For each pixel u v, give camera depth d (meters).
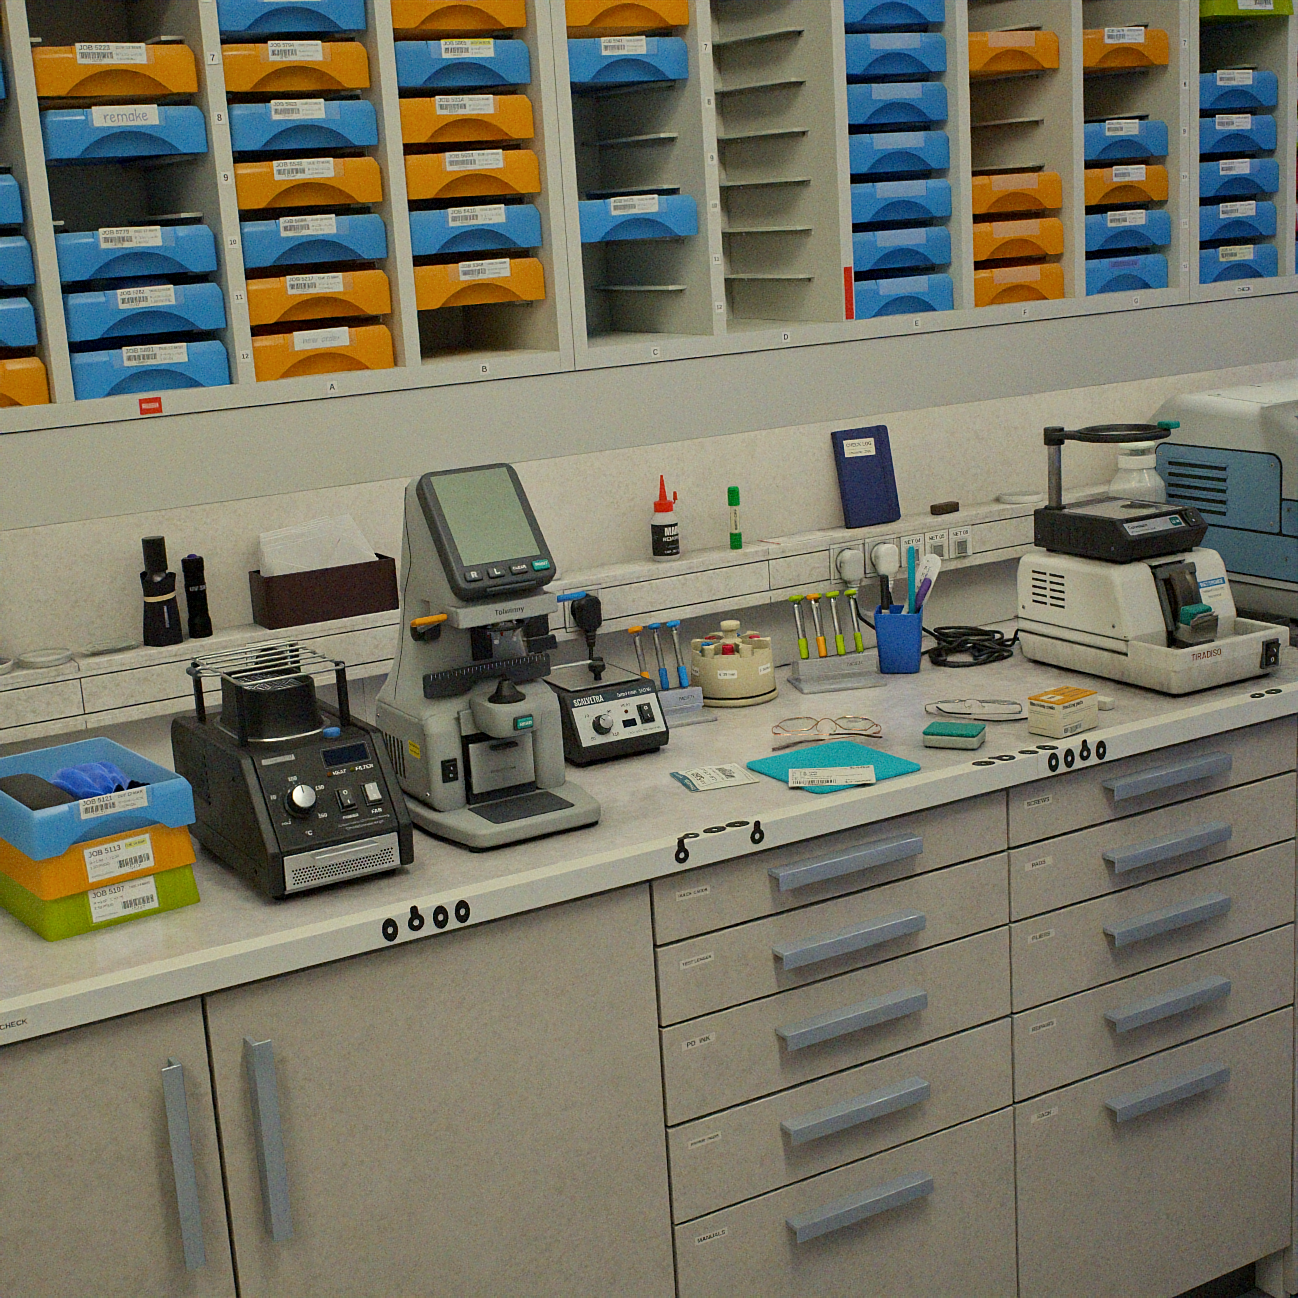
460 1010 2.027
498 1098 2.068
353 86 2.144
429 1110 2.028
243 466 2.139
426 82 2.202
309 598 2.426
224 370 2.121
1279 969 2.666
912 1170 2.383
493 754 2.197
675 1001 2.164
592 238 2.319
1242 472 2.931
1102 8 2.829
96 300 2.039
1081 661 2.693
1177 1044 2.600
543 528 2.649
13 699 2.260
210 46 2.045
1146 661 2.579
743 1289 2.279
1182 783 2.513
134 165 2.228
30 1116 1.814
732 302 2.720
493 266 2.265
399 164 2.171
